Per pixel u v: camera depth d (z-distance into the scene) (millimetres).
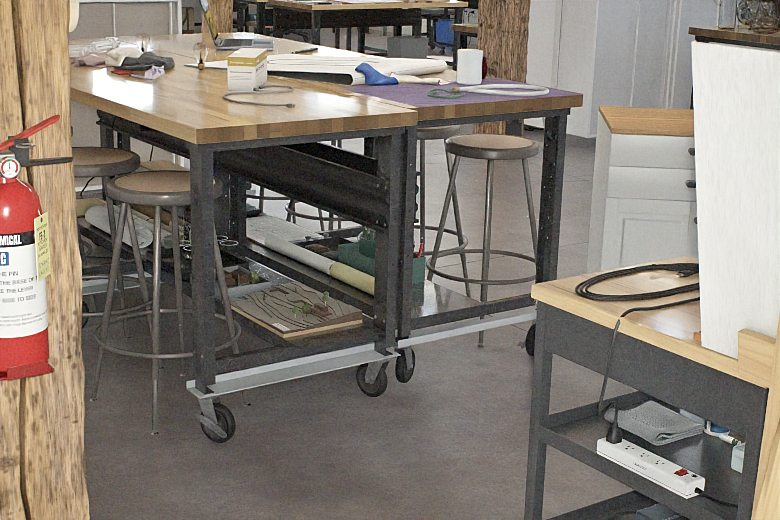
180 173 3941
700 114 1876
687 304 2515
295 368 3899
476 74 4437
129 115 3754
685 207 4810
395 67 4539
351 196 4055
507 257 5873
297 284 4358
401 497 3408
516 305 4408
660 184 4796
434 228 5366
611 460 2571
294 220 6354
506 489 3474
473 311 4295
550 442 2658
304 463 3602
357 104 3916
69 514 2165
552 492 3464
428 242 6105
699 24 9135
